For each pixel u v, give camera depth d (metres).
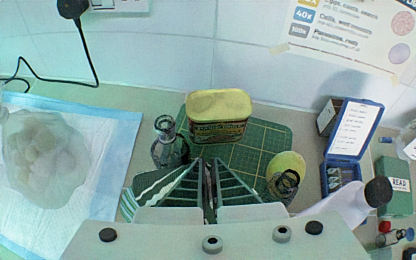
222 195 0.114
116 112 0.455
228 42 0.383
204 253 0.062
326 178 0.378
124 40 0.406
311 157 0.423
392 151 0.433
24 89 0.493
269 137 0.441
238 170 0.405
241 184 0.119
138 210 0.090
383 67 0.344
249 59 0.405
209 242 0.063
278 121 0.464
